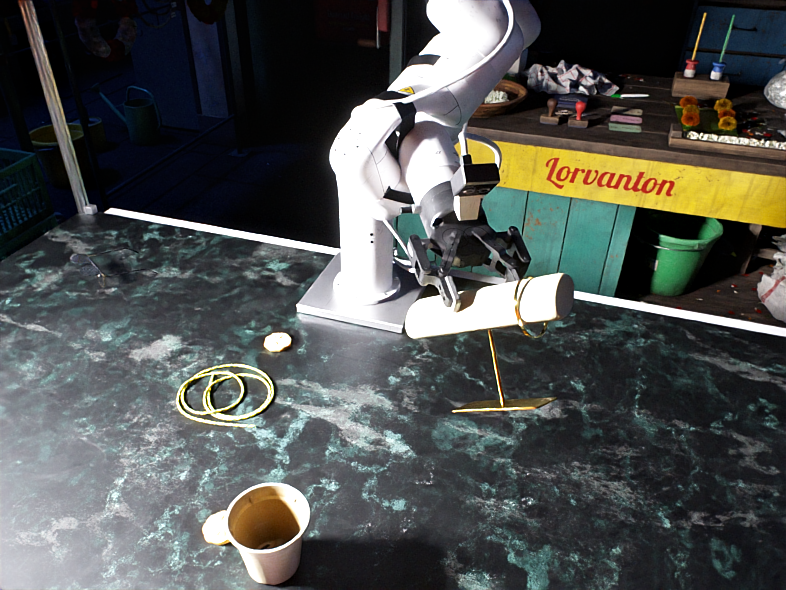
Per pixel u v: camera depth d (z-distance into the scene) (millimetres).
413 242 760
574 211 2090
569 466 913
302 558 791
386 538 815
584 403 1017
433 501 862
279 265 1340
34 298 1233
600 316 1206
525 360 1101
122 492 869
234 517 754
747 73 3554
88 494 865
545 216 2131
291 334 1152
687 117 2007
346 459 919
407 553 798
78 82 4702
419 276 748
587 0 4035
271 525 800
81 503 854
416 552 800
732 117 1988
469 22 880
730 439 959
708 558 798
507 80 2236
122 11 2528
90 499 859
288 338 1132
